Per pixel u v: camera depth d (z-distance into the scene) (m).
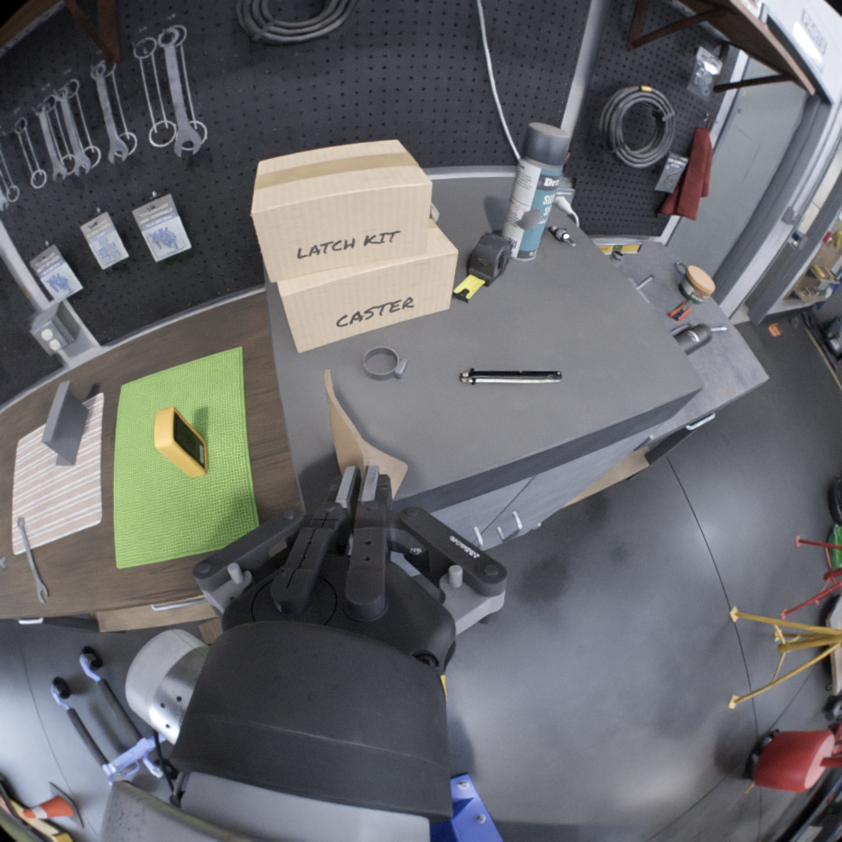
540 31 0.398
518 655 1.248
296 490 0.595
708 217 1.523
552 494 0.752
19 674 0.742
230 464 0.602
